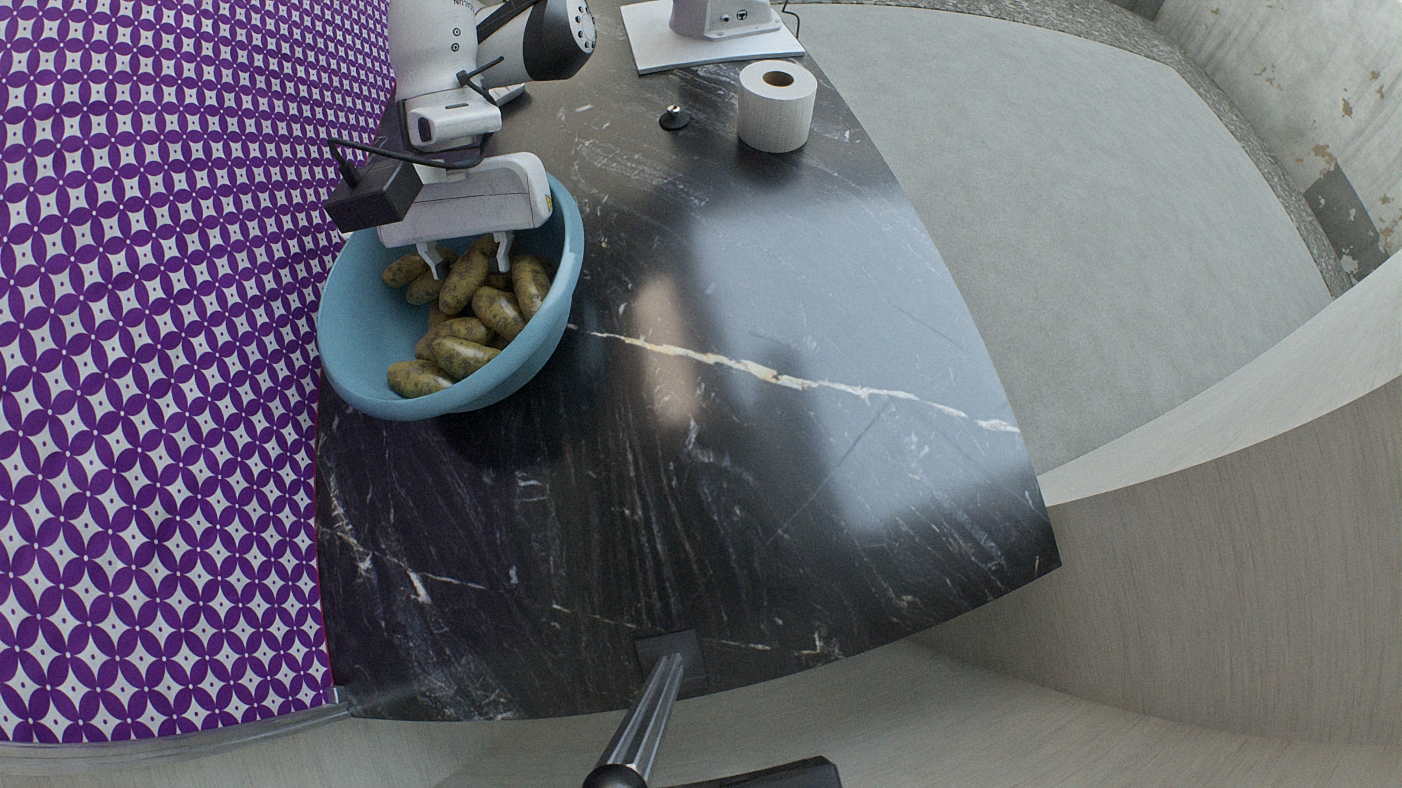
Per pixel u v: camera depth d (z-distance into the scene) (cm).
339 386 36.2
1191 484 27.2
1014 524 43.0
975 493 44.5
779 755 60.8
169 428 25.2
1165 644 28.8
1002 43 218.6
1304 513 14.7
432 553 43.6
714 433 47.7
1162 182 176.2
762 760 60.4
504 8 33.1
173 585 21.4
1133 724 29.5
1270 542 17.9
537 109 68.2
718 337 51.6
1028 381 135.0
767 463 46.5
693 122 64.9
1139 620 33.2
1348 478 10.6
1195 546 26.5
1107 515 38.8
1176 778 17.6
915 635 98.6
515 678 39.1
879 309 52.4
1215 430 35.5
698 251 55.8
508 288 49.3
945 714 56.3
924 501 44.5
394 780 50.0
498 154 64.3
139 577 17.8
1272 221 176.1
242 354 36.9
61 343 12.8
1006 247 154.6
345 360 39.9
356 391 36.0
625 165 61.8
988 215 160.4
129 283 20.7
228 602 27.4
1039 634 51.8
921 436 46.9
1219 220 169.0
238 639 26.8
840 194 58.9
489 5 88.9
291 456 42.9
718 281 54.2
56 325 12.2
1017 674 57.1
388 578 42.4
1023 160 173.8
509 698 38.3
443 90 32.5
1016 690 53.4
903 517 44.0
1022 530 42.7
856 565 42.5
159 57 18.1
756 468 46.3
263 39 34.9
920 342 50.8
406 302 52.1
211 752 16.5
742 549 43.5
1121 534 36.7
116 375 19.2
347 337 42.1
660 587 42.4
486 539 44.2
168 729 14.1
